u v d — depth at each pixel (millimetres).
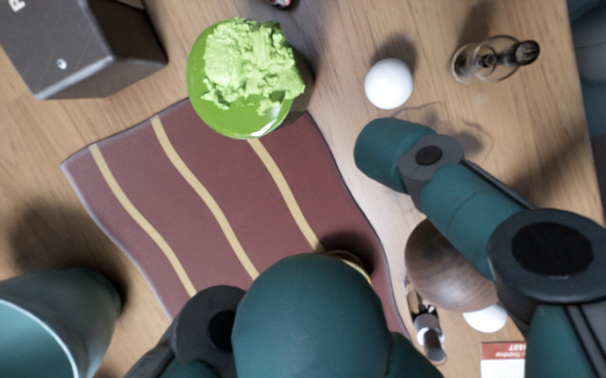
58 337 307
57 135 358
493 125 297
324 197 337
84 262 411
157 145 343
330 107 311
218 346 62
